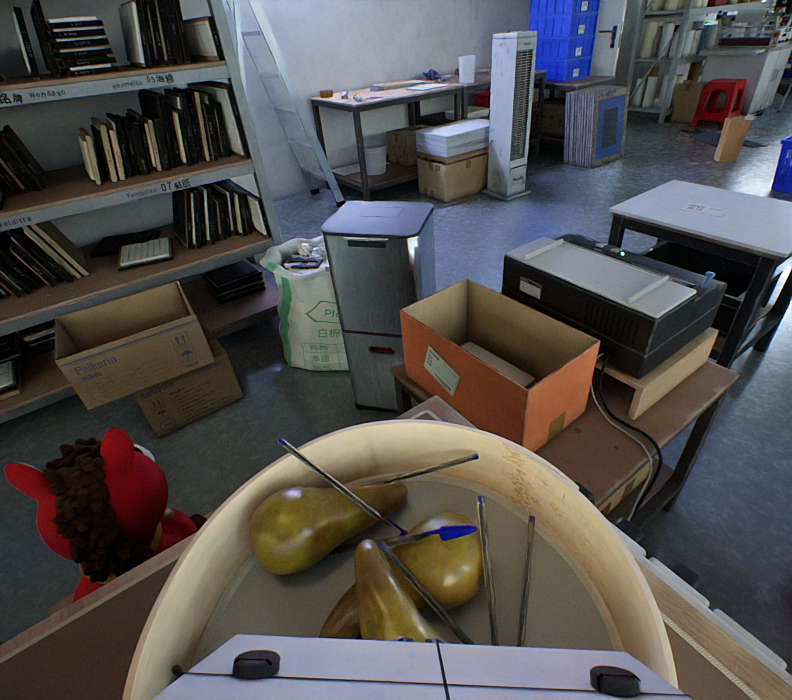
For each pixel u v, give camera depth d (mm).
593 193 3562
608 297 871
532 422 815
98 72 1451
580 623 308
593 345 840
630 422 930
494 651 72
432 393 1026
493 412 860
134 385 1542
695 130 4947
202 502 1456
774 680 289
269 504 331
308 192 4081
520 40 2978
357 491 359
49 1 1794
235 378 1794
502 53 3089
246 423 1735
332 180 3566
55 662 322
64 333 1589
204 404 1758
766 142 4419
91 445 485
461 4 4150
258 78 3435
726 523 1282
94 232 2228
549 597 323
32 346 1890
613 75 4420
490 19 4400
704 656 299
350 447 393
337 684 57
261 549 318
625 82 6048
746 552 1213
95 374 1454
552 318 921
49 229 1724
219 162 1754
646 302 841
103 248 1923
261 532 320
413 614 264
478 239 2989
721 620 333
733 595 1129
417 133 3549
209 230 1908
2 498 1523
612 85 4331
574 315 955
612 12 4180
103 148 1569
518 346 1038
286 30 3403
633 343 863
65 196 1507
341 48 3696
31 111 1904
